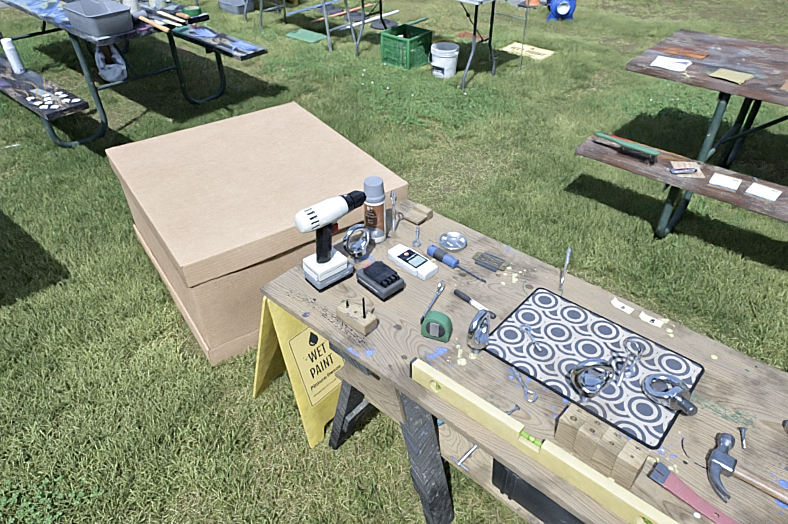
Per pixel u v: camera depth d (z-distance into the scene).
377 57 5.150
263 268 2.181
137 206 2.404
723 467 1.083
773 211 2.371
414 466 1.619
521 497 1.520
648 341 1.364
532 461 1.118
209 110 4.272
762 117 3.967
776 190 2.484
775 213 2.370
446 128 3.978
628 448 1.061
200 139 2.750
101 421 2.103
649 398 1.232
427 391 1.253
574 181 3.381
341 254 1.527
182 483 1.879
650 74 2.826
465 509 1.824
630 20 5.854
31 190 3.328
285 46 5.349
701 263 2.780
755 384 1.267
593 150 2.879
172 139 2.742
